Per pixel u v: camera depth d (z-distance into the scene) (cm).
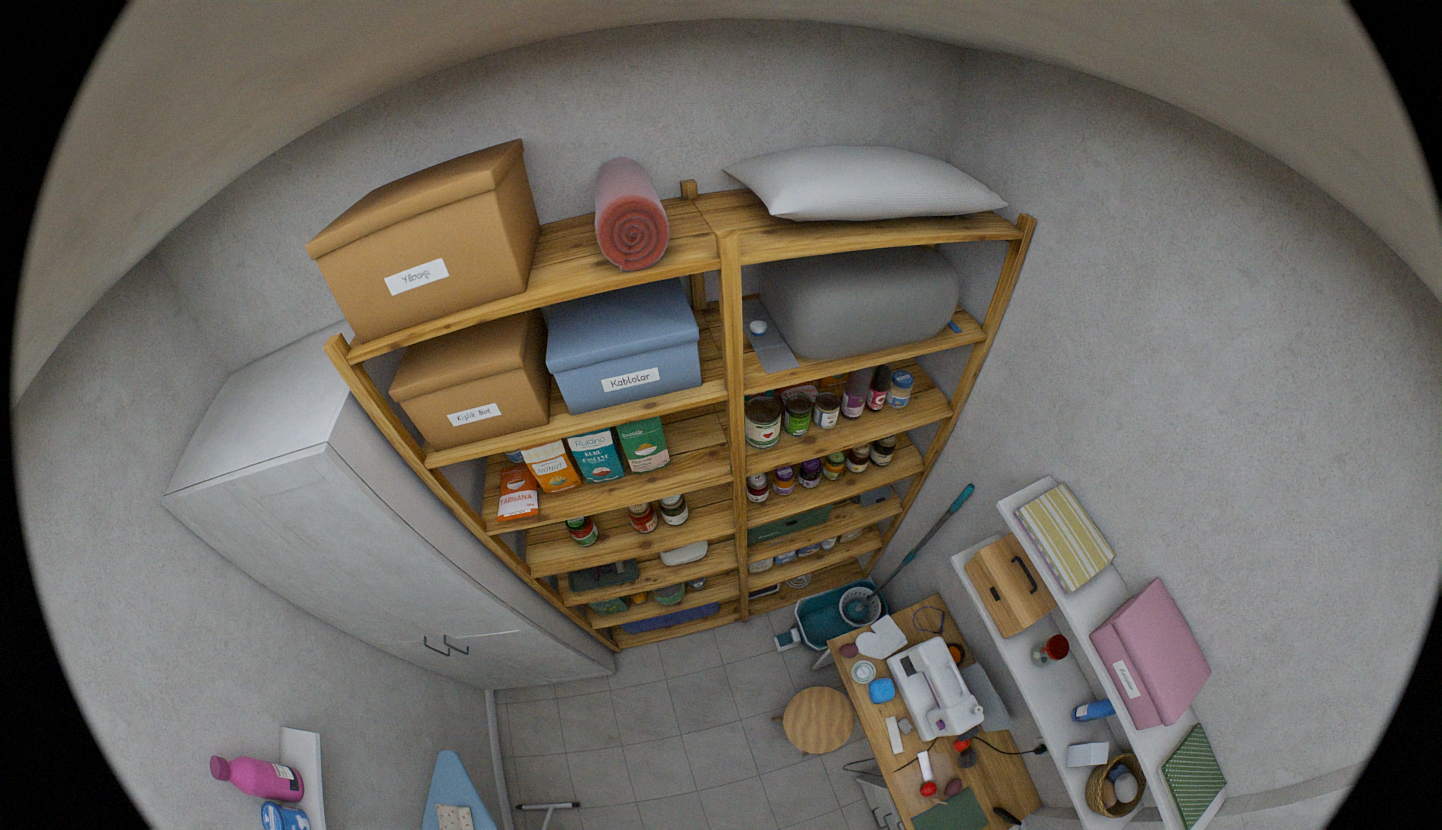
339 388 62.7
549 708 183.8
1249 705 28.1
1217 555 45.9
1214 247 40.9
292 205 58.1
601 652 189.5
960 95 89.7
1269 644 28.5
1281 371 31.8
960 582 145.2
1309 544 24.5
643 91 75.5
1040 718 75.9
